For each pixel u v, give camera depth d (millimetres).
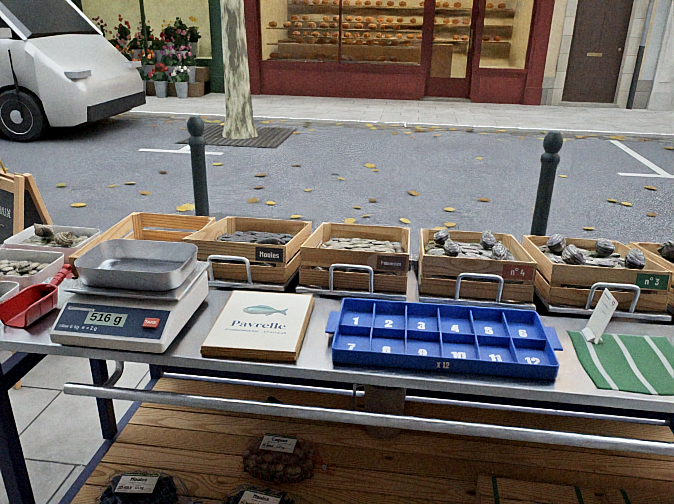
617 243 1692
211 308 1357
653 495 1504
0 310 1258
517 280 1395
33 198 2339
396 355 1131
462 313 1329
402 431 1892
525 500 1483
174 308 1200
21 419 2282
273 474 1661
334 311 1288
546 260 1438
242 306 1323
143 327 1170
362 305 1350
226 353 1163
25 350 1210
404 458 1777
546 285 1421
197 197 3081
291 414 1112
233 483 1669
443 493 1650
